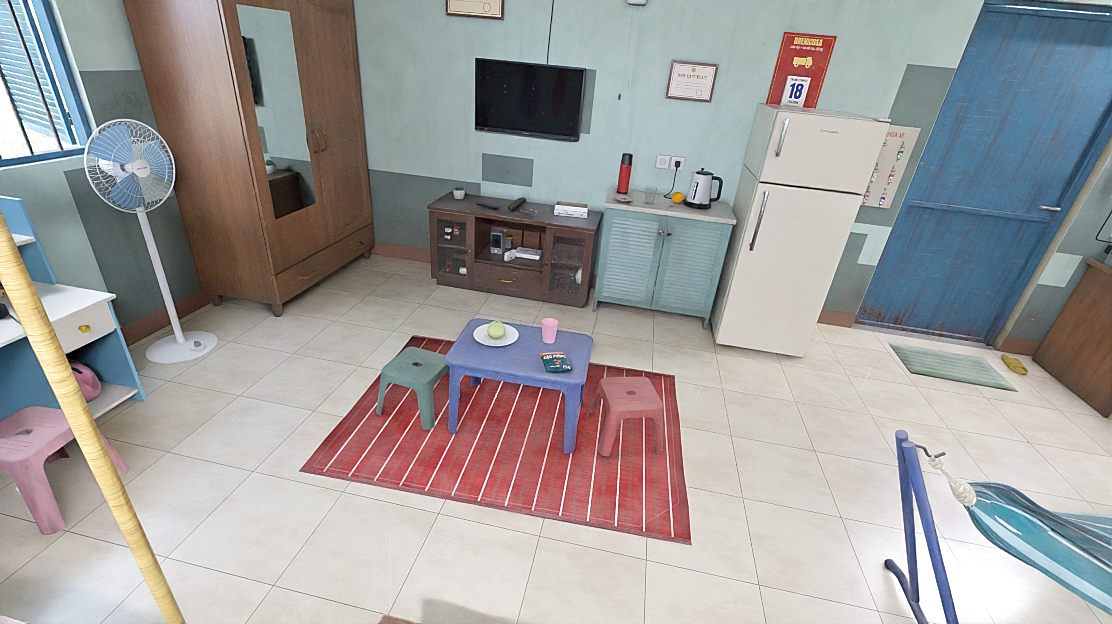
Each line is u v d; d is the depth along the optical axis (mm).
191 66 2446
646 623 1584
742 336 3112
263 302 3028
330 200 3338
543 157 3497
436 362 2369
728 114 3155
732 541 1889
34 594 1501
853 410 2713
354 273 3750
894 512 2084
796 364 3100
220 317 3025
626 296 3395
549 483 2066
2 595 1489
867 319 3668
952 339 3602
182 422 2205
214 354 2680
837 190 2641
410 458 2125
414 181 3759
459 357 2134
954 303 3498
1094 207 2998
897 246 3403
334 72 3165
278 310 3059
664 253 3203
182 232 2890
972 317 3517
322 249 3350
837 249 2770
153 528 1732
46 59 2192
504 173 3601
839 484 2204
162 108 2577
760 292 2964
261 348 2768
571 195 3579
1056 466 2433
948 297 3488
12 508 1752
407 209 3874
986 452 2485
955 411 2785
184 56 2430
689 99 3144
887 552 1901
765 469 2250
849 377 3015
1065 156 2992
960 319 3540
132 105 2494
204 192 2757
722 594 1693
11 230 1993
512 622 1552
